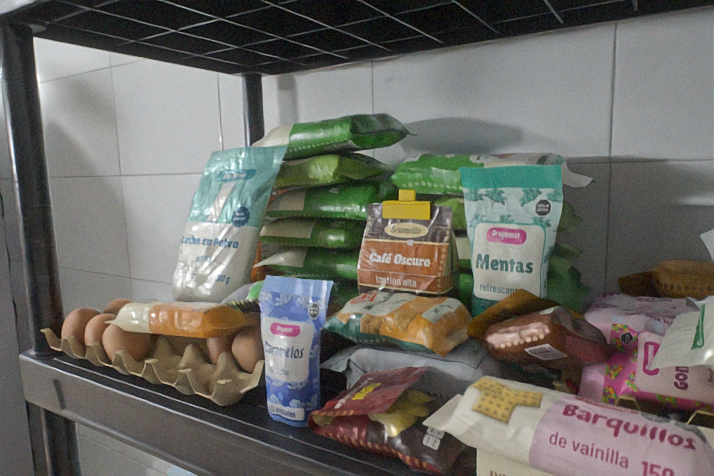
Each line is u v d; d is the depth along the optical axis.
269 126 0.938
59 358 0.585
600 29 0.632
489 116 0.720
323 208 0.683
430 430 0.348
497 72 0.706
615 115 0.636
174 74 1.056
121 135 1.180
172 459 0.459
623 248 0.651
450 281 0.527
